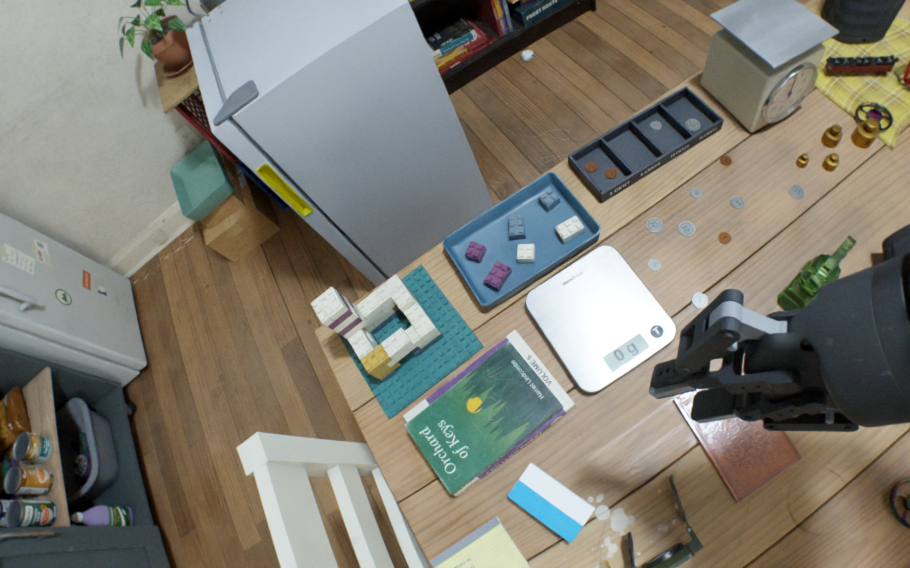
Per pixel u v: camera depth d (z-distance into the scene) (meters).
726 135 0.701
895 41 0.673
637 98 1.649
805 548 0.477
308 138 0.999
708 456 0.547
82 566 1.089
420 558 0.635
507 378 0.615
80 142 1.520
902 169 0.598
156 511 1.566
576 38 1.835
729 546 0.505
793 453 0.515
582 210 0.696
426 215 1.407
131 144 1.646
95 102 1.451
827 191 0.623
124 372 1.725
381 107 1.030
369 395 0.706
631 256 0.674
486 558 0.573
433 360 0.692
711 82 0.707
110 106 1.493
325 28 0.893
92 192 1.689
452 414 0.617
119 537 1.246
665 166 0.710
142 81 1.497
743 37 0.579
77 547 1.103
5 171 1.426
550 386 0.617
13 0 1.106
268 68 0.895
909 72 0.645
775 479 0.516
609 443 0.592
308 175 1.079
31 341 1.361
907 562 0.438
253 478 1.512
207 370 1.725
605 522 0.557
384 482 0.685
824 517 0.483
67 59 1.298
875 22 0.645
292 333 1.677
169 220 1.979
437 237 1.519
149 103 1.571
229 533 1.461
